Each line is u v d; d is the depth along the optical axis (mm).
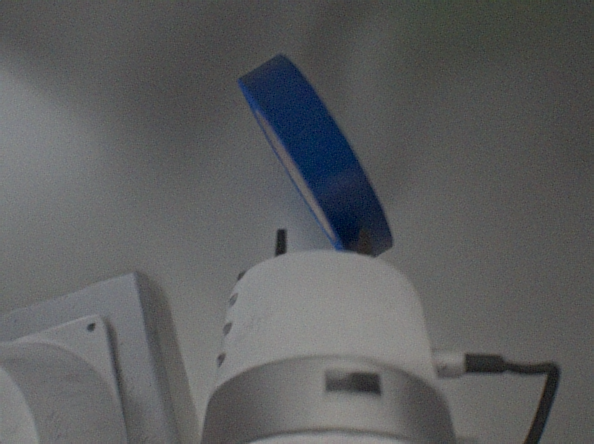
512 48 323
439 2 338
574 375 270
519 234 292
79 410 243
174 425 286
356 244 219
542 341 276
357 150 319
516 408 269
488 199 300
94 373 278
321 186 200
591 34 318
